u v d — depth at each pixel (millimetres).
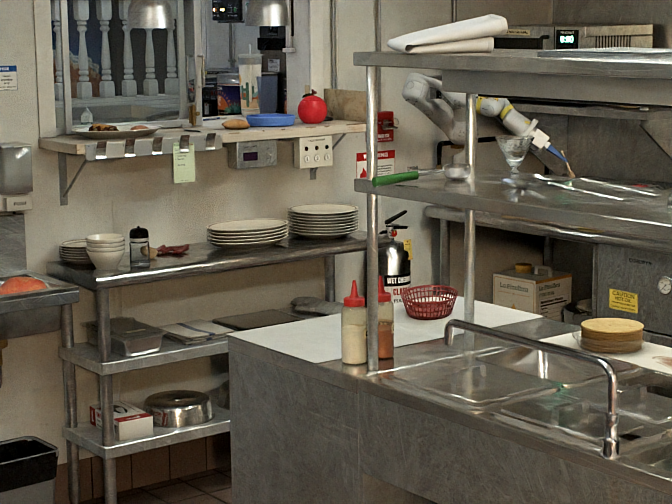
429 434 2895
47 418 4742
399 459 2985
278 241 4891
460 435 2816
